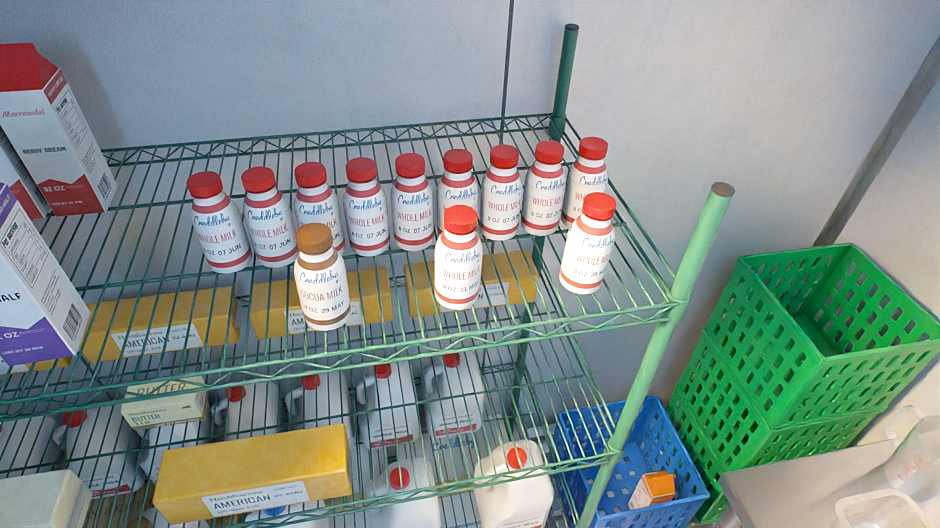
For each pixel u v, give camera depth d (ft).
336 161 3.637
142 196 3.522
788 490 3.759
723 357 4.937
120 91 3.068
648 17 3.408
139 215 3.609
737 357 4.740
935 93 4.116
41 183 2.596
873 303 4.563
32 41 2.818
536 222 2.646
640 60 3.595
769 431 4.440
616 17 3.366
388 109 3.465
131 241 3.728
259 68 3.137
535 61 3.450
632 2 3.323
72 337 2.112
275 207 2.318
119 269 3.860
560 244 4.588
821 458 3.936
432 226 2.575
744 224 4.892
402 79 3.352
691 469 5.172
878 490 3.435
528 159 3.942
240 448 2.952
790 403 4.185
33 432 4.091
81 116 2.626
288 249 2.460
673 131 4.039
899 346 3.902
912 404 4.599
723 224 4.835
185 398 3.258
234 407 4.208
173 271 3.966
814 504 3.693
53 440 4.264
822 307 5.093
